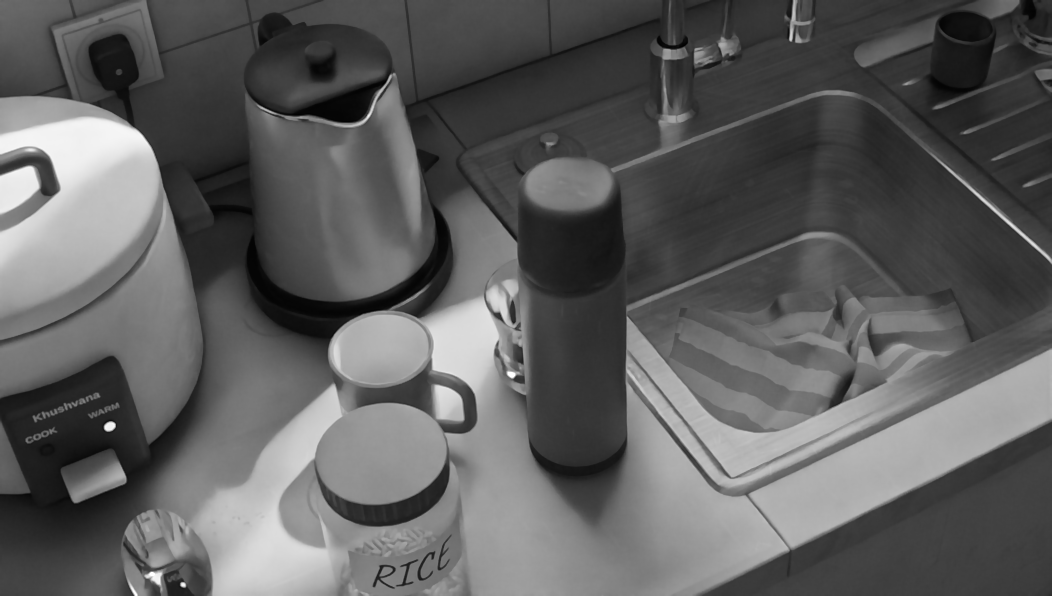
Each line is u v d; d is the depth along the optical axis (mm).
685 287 1600
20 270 1079
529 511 1192
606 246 1058
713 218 1571
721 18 1489
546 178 1058
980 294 1467
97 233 1109
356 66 1232
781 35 1615
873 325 1527
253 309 1362
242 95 1456
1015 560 1410
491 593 1140
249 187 1480
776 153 1561
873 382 1427
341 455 1022
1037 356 1280
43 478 1153
